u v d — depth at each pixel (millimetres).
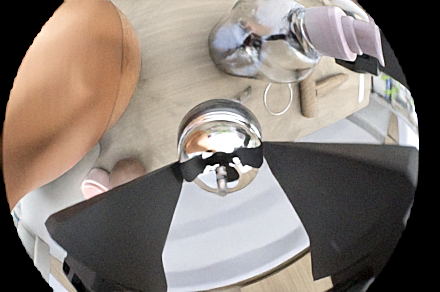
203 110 71
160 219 53
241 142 55
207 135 56
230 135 55
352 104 240
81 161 99
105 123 51
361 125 346
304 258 110
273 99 178
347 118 438
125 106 72
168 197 62
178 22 94
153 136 166
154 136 167
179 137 80
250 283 114
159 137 169
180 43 110
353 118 392
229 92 158
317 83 159
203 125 61
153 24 87
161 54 112
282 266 122
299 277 90
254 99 171
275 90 169
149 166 191
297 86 172
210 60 130
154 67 119
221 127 57
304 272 92
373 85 269
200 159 57
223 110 69
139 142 165
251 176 62
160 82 131
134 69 59
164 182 62
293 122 213
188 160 60
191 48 117
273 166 62
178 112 158
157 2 68
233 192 68
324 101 203
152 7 71
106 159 163
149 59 112
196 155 58
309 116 184
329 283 53
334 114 236
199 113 72
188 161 60
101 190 144
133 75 61
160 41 103
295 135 234
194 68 132
